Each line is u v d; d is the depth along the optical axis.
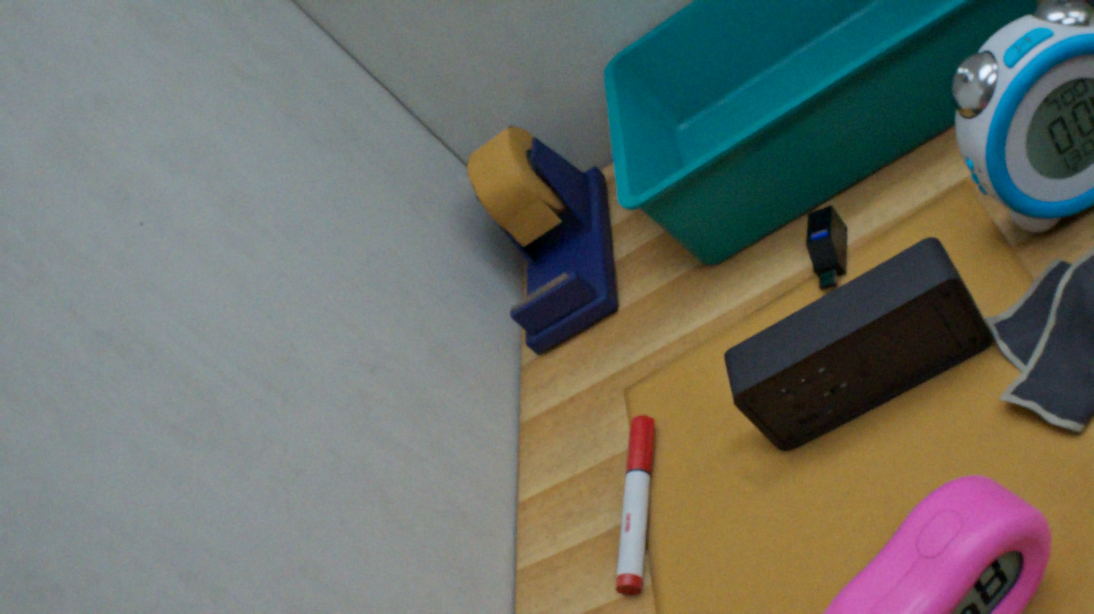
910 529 0.389
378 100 0.870
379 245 0.748
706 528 0.579
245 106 0.688
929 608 0.364
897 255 0.513
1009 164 0.485
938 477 0.487
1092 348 0.456
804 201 0.687
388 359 0.682
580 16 0.843
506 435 0.762
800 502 0.542
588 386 0.750
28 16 0.531
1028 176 0.492
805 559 0.514
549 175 0.832
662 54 0.846
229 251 0.595
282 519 0.518
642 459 0.635
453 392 0.730
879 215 0.644
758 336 0.550
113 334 0.481
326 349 0.629
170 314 0.524
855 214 0.662
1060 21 0.449
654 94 0.872
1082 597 0.389
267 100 0.716
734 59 0.845
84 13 0.579
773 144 0.648
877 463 0.521
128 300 0.502
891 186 0.653
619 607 0.586
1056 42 0.443
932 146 0.648
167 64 0.631
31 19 0.532
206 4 0.708
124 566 0.416
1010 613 0.394
